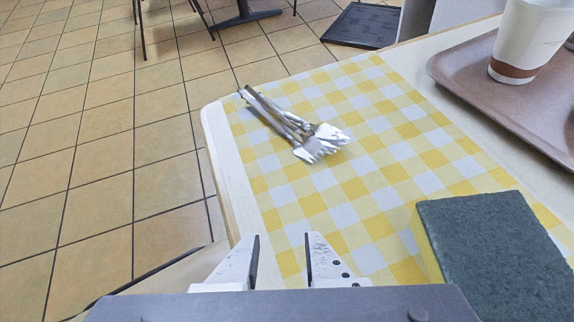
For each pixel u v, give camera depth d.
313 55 1.893
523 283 0.230
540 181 0.326
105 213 1.300
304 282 0.286
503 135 0.371
